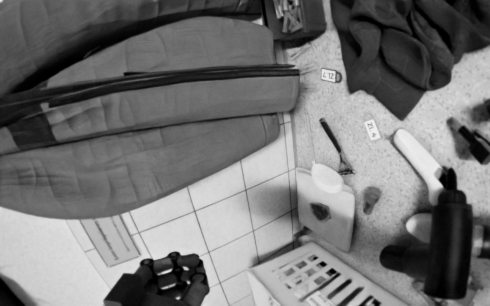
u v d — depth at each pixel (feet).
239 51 1.232
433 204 0.956
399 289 1.348
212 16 1.235
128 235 1.549
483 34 0.547
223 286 2.178
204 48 1.132
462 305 0.794
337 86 1.459
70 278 1.353
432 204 0.964
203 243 1.920
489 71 0.616
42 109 0.708
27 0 0.569
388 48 0.947
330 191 1.612
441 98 0.870
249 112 1.242
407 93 1.019
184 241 1.819
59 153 0.930
